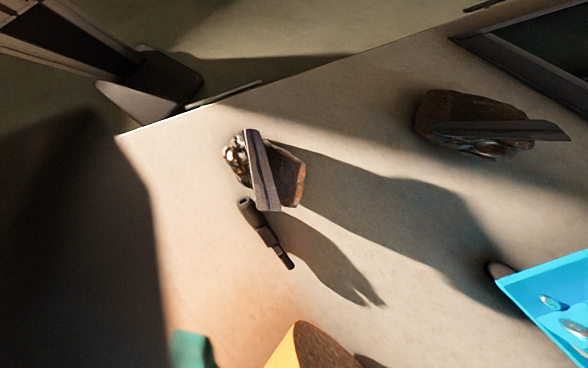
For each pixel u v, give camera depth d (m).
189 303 0.169
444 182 0.176
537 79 0.191
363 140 0.203
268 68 1.062
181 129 0.246
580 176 0.162
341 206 0.181
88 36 0.573
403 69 0.230
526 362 0.127
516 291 0.129
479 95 0.203
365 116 0.214
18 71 1.432
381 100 0.218
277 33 1.161
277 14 1.231
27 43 0.445
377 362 0.138
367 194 0.182
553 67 0.181
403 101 0.214
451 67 0.221
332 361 0.124
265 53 1.111
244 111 0.241
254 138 0.193
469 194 0.169
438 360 0.133
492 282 0.145
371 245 0.166
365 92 0.225
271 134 0.223
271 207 0.164
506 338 0.133
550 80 0.185
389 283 0.154
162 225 0.201
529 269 0.135
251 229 0.186
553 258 0.145
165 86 0.885
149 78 0.923
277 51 1.102
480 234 0.157
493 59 0.212
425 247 0.159
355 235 0.170
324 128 0.215
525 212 0.158
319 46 1.068
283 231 0.181
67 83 1.285
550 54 0.204
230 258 0.178
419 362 0.134
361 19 1.099
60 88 1.276
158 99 0.859
